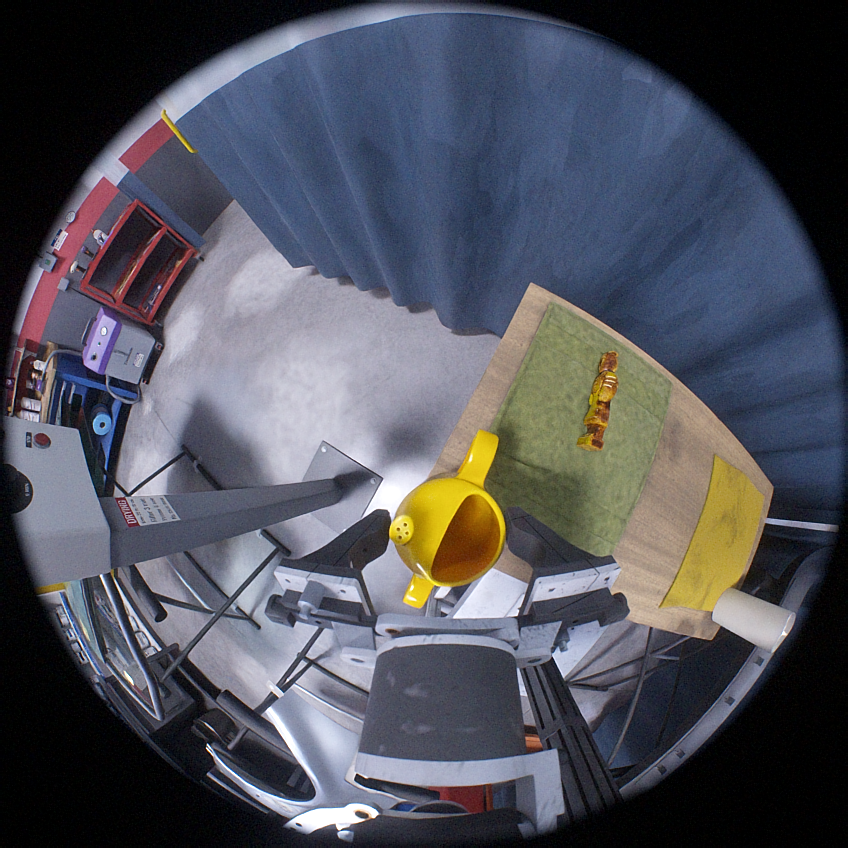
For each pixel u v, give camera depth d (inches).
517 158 11.53
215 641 40.99
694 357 15.29
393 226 23.93
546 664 15.44
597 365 11.89
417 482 42.48
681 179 5.21
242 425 46.83
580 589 3.72
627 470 11.08
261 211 27.77
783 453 12.30
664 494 10.77
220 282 53.87
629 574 10.41
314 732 10.65
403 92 7.97
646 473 10.92
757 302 6.65
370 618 3.90
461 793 22.84
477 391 12.42
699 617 8.88
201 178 43.05
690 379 19.32
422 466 42.74
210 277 55.00
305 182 18.68
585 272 16.28
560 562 4.43
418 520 5.95
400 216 22.70
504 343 12.61
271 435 45.86
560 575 3.75
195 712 26.40
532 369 12.16
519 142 10.14
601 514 10.95
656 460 11.08
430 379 44.43
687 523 10.29
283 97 8.00
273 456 45.30
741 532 9.27
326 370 46.39
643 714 19.27
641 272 13.59
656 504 10.77
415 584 6.75
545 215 14.95
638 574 10.33
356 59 5.22
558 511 11.21
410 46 3.80
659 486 10.88
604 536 10.77
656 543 10.44
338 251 31.54
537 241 17.96
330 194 21.32
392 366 45.31
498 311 32.98
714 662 14.80
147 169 22.33
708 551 9.66
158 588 44.36
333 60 4.85
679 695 16.07
